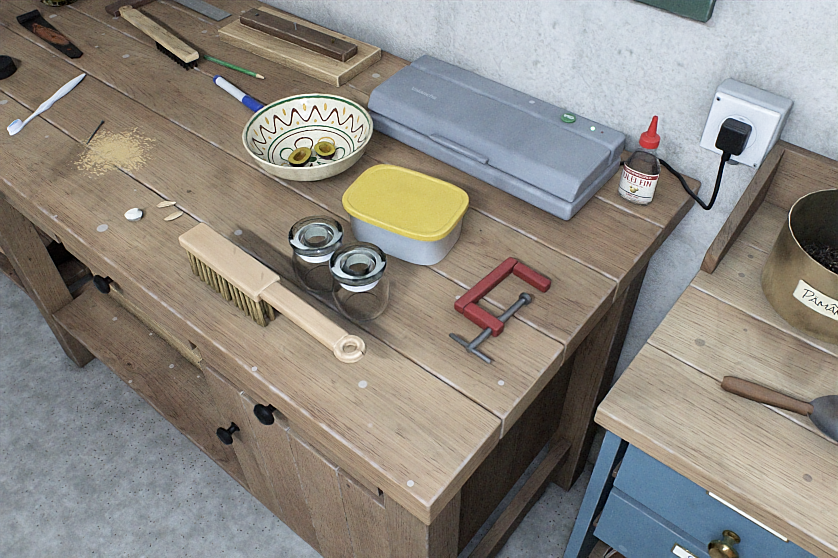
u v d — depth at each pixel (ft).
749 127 2.907
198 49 4.334
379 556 3.507
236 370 2.751
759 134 2.931
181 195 3.361
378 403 2.540
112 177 3.464
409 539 2.998
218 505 5.330
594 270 3.000
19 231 5.153
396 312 2.837
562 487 5.369
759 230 3.049
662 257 3.867
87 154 3.600
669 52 3.145
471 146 3.310
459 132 3.334
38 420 5.862
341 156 3.491
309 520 4.011
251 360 2.679
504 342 2.725
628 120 3.501
